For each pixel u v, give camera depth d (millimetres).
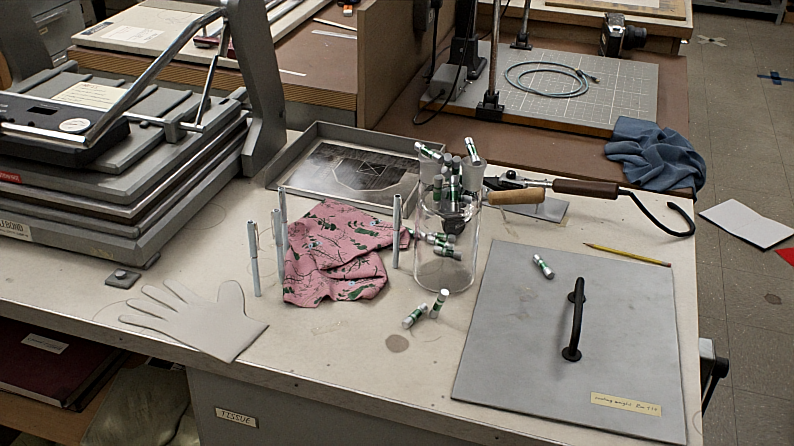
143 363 1533
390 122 1653
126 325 1068
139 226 1149
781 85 3991
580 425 930
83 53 1698
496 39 1533
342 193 1381
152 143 1241
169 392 1463
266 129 1423
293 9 1910
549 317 1098
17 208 1190
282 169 1446
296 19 1845
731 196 2985
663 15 2073
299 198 1373
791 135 3474
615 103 1705
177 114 1265
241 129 1445
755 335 2280
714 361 1136
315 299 1123
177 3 1924
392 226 1264
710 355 1146
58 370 1435
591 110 1669
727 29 4763
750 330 2299
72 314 1085
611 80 1820
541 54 1959
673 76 1929
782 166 3212
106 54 1686
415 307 1119
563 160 1524
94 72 1721
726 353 2209
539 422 936
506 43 2104
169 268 1184
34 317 1107
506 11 2153
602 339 1061
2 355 1467
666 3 2164
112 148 1206
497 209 1358
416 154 1517
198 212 1324
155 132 1259
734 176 3125
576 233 1299
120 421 1394
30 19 1524
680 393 976
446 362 1022
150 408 1428
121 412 1408
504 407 948
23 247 1221
